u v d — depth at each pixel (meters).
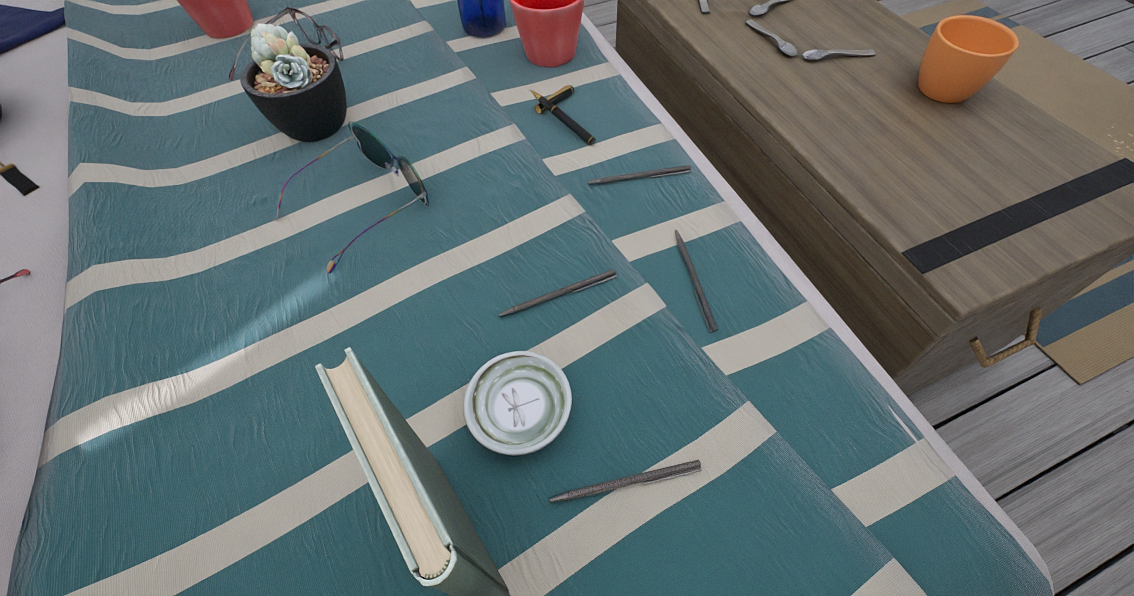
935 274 0.706
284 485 0.452
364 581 0.409
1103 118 1.562
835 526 0.424
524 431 0.467
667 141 0.702
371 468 0.255
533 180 0.660
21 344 0.541
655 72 1.204
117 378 0.493
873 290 0.801
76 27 0.790
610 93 0.763
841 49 0.995
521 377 0.497
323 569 0.415
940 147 0.849
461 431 0.477
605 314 0.546
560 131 0.717
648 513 0.435
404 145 0.703
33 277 0.590
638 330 0.534
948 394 1.082
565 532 0.427
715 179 0.665
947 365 0.957
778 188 0.932
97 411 0.477
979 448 1.018
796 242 0.936
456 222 0.622
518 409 0.479
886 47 1.014
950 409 1.063
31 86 0.797
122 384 0.491
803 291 0.565
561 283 0.569
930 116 0.894
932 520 0.430
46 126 0.743
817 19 1.076
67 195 0.663
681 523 0.430
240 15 0.848
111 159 0.644
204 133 0.722
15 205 0.654
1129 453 1.010
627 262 0.584
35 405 0.503
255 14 0.902
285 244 0.606
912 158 0.836
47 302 0.570
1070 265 0.713
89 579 0.403
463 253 0.595
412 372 0.512
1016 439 1.027
